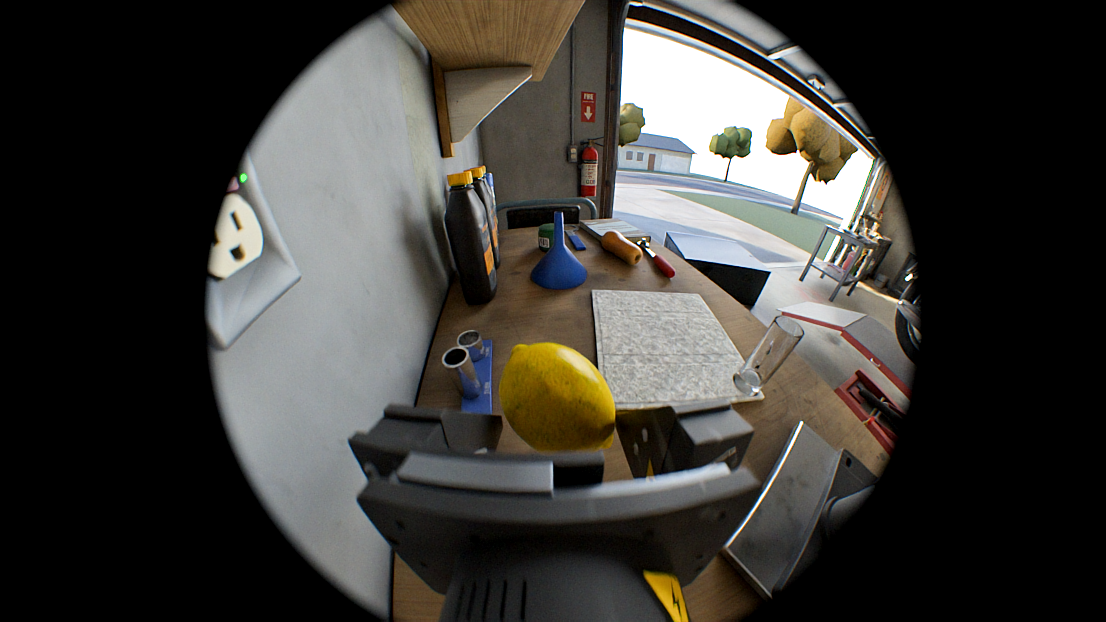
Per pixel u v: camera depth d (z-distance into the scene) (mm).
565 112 1214
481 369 289
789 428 204
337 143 133
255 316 55
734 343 327
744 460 186
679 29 902
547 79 1065
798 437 179
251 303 53
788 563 92
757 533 119
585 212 1677
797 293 2177
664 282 479
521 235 721
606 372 287
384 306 220
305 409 99
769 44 786
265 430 68
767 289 2222
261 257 58
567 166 1441
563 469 53
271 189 79
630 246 523
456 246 337
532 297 431
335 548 79
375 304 203
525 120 1203
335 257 146
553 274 448
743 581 100
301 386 101
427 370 289
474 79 369
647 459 94
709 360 297
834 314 1182
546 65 374
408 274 287
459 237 328
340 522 93
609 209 1601
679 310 392
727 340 327
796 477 147
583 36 917
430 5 135
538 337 345
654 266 542
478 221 332
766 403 236
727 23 738
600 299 418
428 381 275
